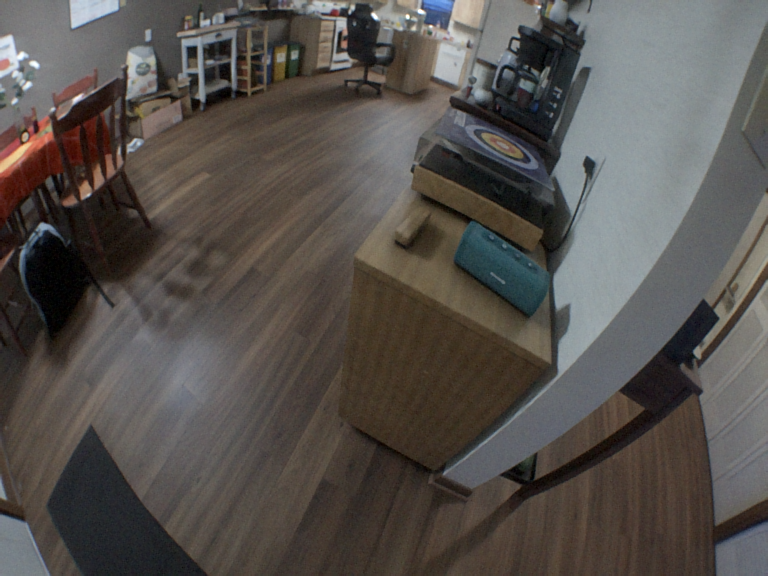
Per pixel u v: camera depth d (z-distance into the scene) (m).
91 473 0.580
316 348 1.170
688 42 0.154
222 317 1.152
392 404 0.733
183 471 0.750
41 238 0.613
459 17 4.787
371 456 0.951
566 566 0.749
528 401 0.520
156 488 0.679
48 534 0.319
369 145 2.528
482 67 0.933
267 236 1.516
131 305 1.054
